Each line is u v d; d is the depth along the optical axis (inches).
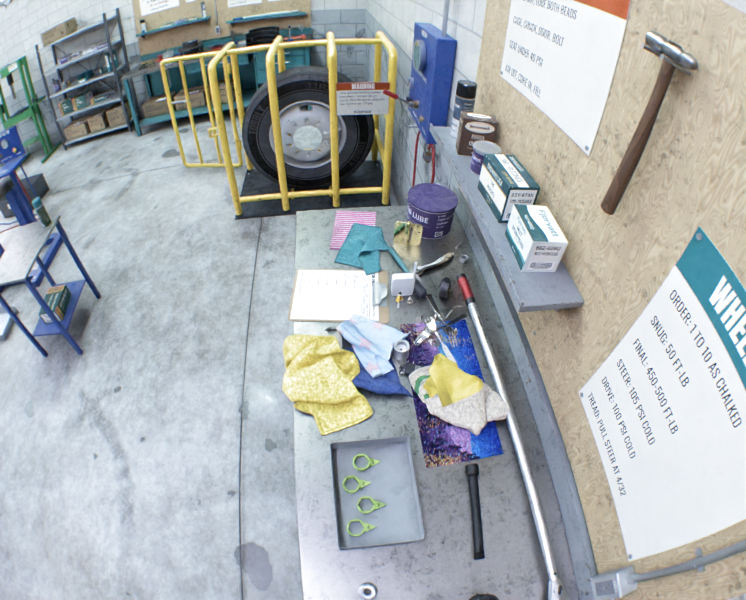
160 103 163.24
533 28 30.36
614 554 23.66
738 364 14.18
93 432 70.78
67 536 53.98
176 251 108.73
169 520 61.05
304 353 42.97
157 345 87.11
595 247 28.54
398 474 36.51
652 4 14.67
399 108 107.06
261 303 96.43
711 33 11.02
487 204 38.99
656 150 19.50
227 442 72.94
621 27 18.67
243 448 72.38
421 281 53.37
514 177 34.90
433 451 38.18
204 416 76.25
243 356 86.33
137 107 176.33
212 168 139.78
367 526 32.83
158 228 116.09
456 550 31.47
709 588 12.00
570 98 27.94
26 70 124.48
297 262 55.24
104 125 167.84
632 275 24.15
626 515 23.16
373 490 35.40
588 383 30.36
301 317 48.76
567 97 28.34
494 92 43.06
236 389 80.86
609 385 27.27
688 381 18.42
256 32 146.50
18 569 44.24
